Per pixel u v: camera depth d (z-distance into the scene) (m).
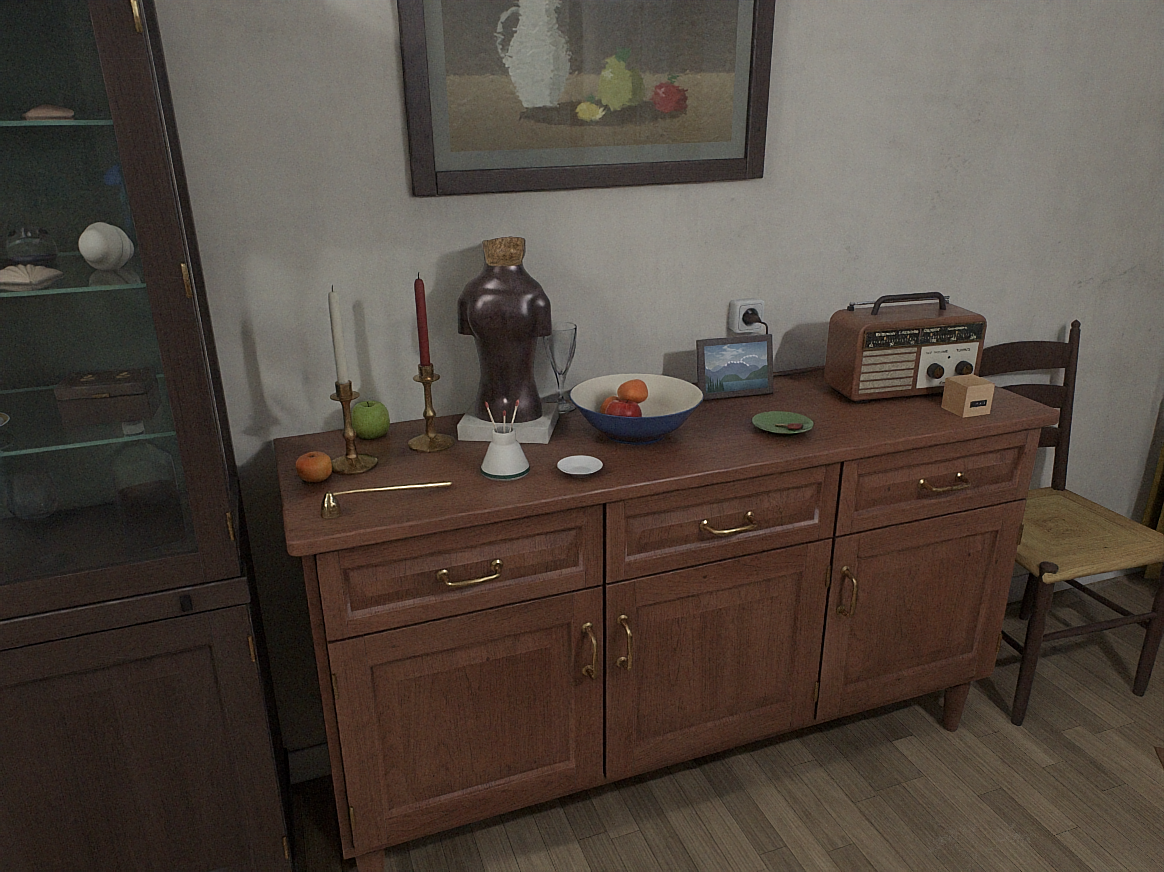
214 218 1.641
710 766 2.155
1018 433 1.893
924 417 1.874
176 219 1.254
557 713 1.724
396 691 1.575
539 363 1.970
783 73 1.933
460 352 1.896
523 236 1.856
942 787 2.090
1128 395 2.678
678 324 2.058
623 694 1.762
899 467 1.810
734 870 1.876
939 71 2.066
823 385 2.074
